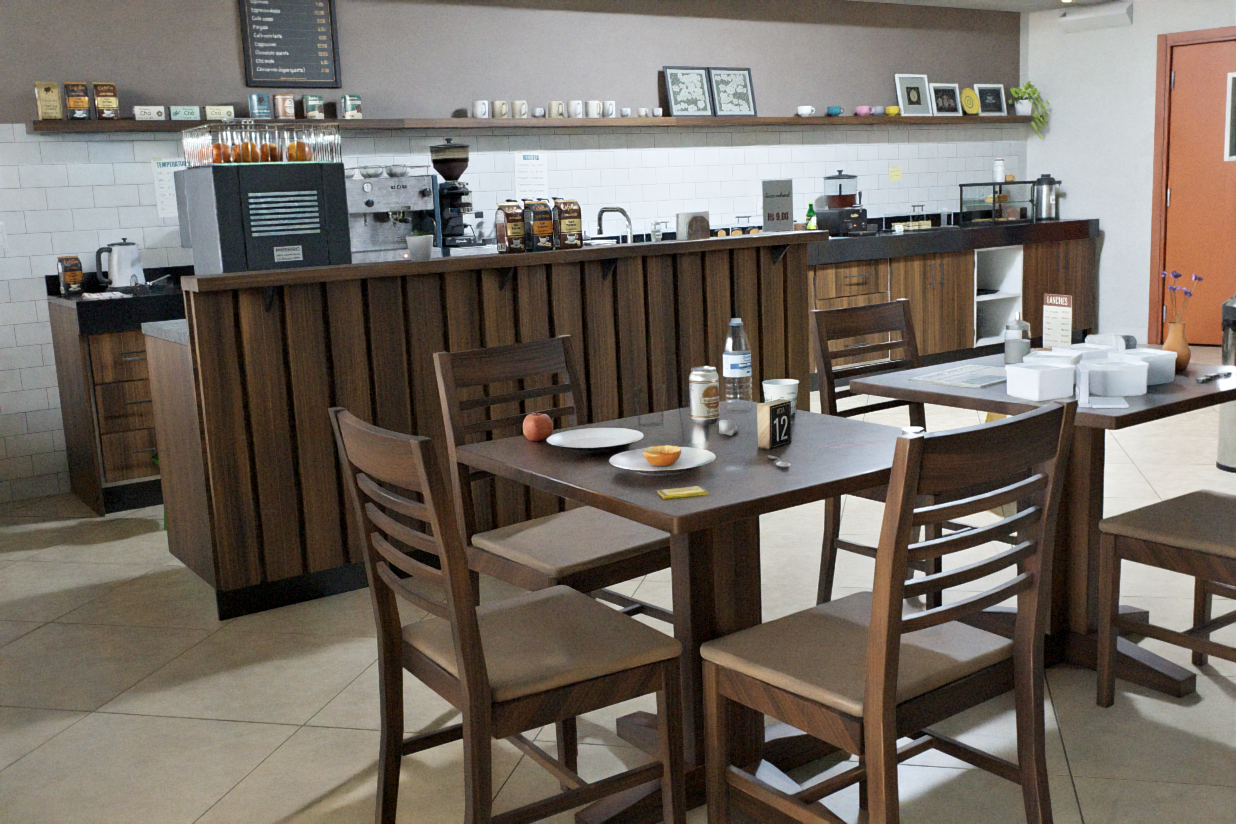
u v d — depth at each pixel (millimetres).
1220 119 8407
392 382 4031
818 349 3552
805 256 4996
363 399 3980
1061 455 2008
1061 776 2605
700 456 2327
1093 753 2702
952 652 2108
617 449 2491
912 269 7848
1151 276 8825
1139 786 2548
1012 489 1941
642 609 3127
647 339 4622
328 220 3941
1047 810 2141
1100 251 9051
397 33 6351
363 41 6253
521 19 6746
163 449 4130
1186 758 2659
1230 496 3015
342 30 6185
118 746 2961
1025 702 2121
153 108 5606
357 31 6229
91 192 5613
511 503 4346
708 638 2507
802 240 4824
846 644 2166
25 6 5370
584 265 4403
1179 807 2457
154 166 5751
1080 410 2678
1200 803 2469
